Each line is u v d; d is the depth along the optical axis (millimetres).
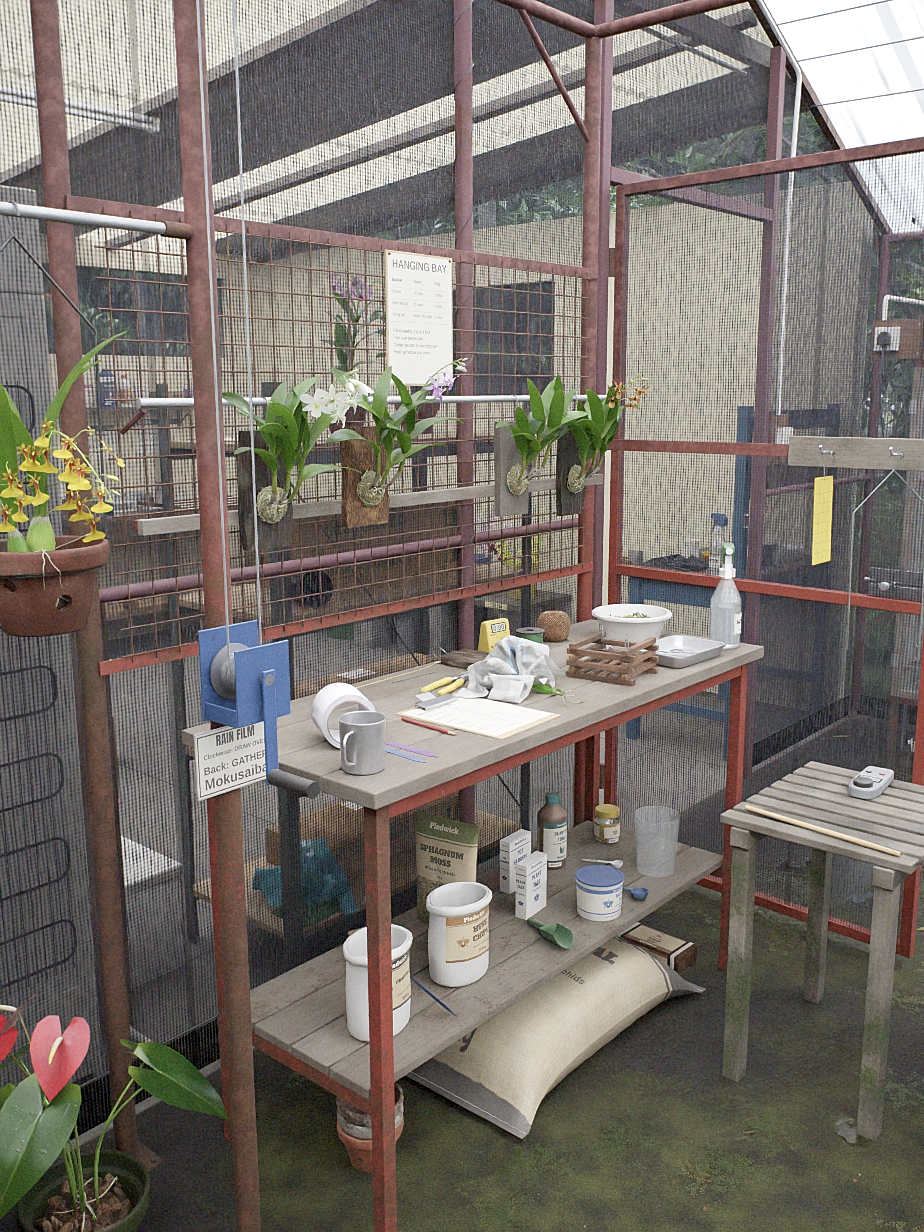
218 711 1639
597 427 2686
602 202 3110
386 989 1850
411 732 2040
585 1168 2138
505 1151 2186
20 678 2163
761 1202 2047
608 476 5724
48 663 2204
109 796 1999
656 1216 2013
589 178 2872
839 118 4131
